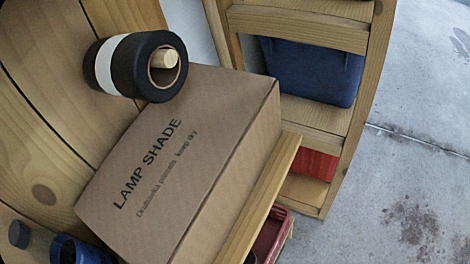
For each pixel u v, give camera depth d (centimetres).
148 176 27.8
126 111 34.9
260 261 76.9
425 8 253.1
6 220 17.0
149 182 27.3
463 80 161.3
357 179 127.6
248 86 34.8
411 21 228.1
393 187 120.2
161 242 22.6
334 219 116.3
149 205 25.4
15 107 17.5
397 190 118.6
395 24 223.8
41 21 17.4
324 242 109.8
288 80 73.3
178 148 29.8
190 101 34.6
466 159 118.2
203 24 48.1
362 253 102.3
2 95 15.4
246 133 30.3
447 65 175.4
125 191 26.8
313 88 71.2
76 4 20.8
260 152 37.2
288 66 68.4
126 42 20.2
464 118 137.5
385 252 99.6
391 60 185.3
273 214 81.4
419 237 99.2
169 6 37.7
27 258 19.6
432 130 137.3
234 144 29.1
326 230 113.5
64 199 26.6
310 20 40.0
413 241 98.9
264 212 36.8
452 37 205.2
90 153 30.1
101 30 26.0
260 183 39.9
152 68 25.6
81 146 28.3
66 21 20.6
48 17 18.0
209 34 51.2
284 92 79.0
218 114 32.3
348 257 102.6
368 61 40.6
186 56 24.2
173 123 32.4
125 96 23.3
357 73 59.0
